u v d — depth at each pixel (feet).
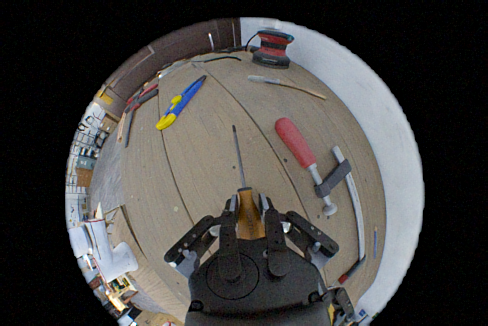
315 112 0.510
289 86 0.502
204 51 0.685
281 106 0.514
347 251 0.487
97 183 3.428
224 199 0.511
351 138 0.500
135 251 0.849
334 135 0.504
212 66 0.539
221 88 0.526
